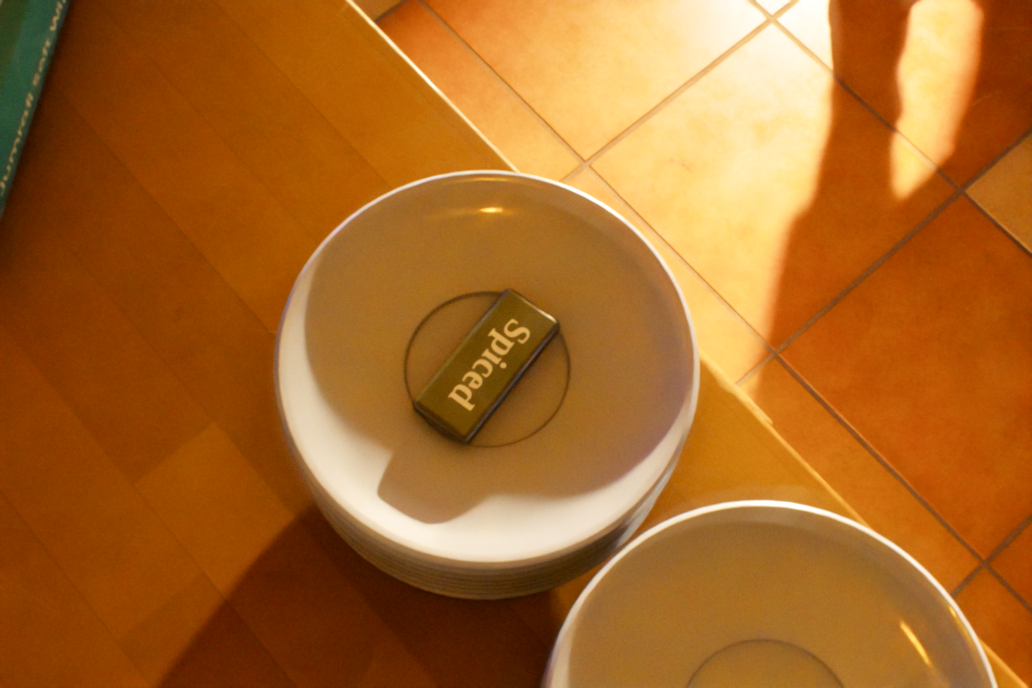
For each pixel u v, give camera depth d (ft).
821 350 5.117
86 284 1.880
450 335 1.636
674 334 1.604
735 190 5.353
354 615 1.726
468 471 1.562
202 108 1.986
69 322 1.859
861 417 5.025
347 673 1.700
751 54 5.585
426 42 5.561
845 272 5.238
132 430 1.806
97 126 1.971
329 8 2.055
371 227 1.645
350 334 1.613
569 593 1.744
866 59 5.592
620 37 5.596
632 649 1.489
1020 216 5.348
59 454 1.791
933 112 5.509
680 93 5.512
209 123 1.978
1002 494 4.933
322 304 1.614
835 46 5.611
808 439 4.988
